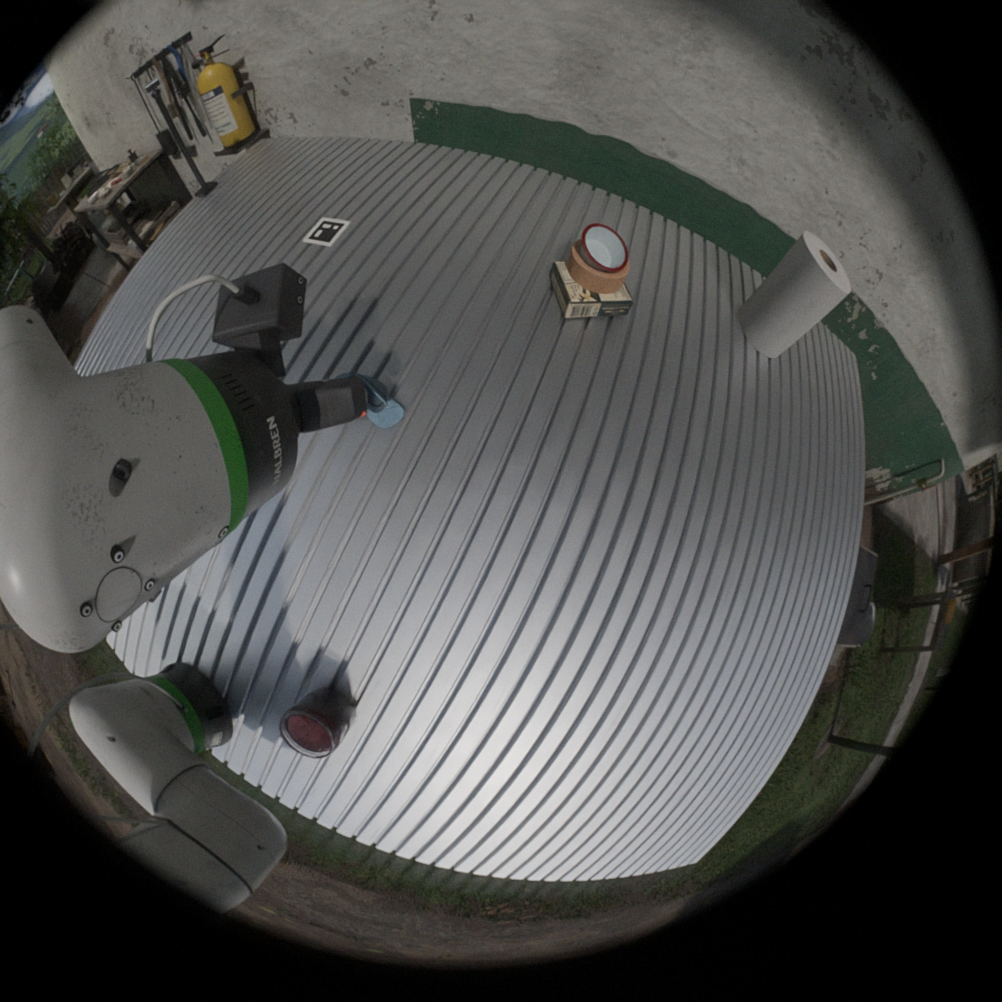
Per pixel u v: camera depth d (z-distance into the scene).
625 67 0.422
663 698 0.331
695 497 0.431
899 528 0.950
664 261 0.570
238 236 0.619
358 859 0.590
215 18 0.354
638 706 0.332
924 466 0.553
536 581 0.402
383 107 0.733
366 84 0.662
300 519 0.441
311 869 0.501
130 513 0.083
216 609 0.391
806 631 0.328
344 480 0.453
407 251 0.573
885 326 0.456
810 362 0.502
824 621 0.327
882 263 0.348
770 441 0.450
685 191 0.633
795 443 0.446
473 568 0.409
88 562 0.060
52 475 0.054
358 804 0.277
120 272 1.730
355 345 0.511
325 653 0.370
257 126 0.858
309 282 0.561
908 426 0.561
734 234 0.649
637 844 0.208
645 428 0.464
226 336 0.212
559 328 0.530
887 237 0.285
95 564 0.063
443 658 0.381
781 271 0.389
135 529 0.084
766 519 0.408
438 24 0.452
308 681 0.363
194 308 0.560
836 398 0.474
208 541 0.132
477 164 0.667
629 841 0.216
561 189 0.636
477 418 0.472
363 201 0.630
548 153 0.728
